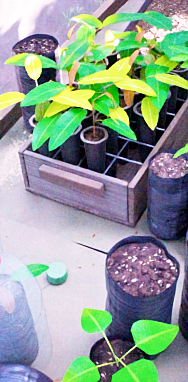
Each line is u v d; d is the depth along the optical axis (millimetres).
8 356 720
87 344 780
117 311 663
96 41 1365
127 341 631
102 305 828
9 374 657
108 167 902
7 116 1117
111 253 669
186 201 844
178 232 886
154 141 956
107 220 942
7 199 993
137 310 639
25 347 721
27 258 897
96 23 1039
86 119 906
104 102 860
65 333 794
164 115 958
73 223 945
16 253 905
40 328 804
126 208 897
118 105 855
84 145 879
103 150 882
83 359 585
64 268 857
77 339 786
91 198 922
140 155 978
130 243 680
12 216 967
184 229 893
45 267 699
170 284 632
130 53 957
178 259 875
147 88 838
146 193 924
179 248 891
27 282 865
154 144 1007
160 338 599
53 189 957
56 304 834
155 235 903
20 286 697
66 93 843
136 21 1327
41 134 819
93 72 886
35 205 983
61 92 847
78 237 920
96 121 896
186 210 860
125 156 1003
